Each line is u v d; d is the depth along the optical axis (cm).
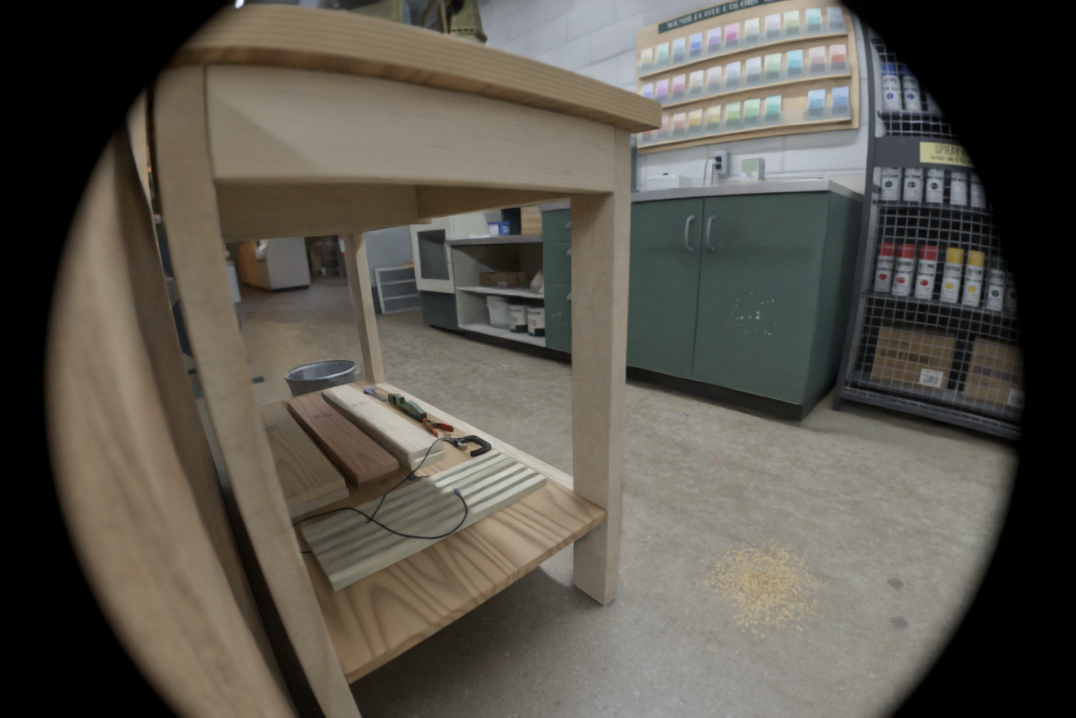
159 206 89.9
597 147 54.7
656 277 186.6
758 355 161.5
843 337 184.2
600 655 73.1
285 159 31.8
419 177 39.9
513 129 45.5
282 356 297.8
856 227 165.0
